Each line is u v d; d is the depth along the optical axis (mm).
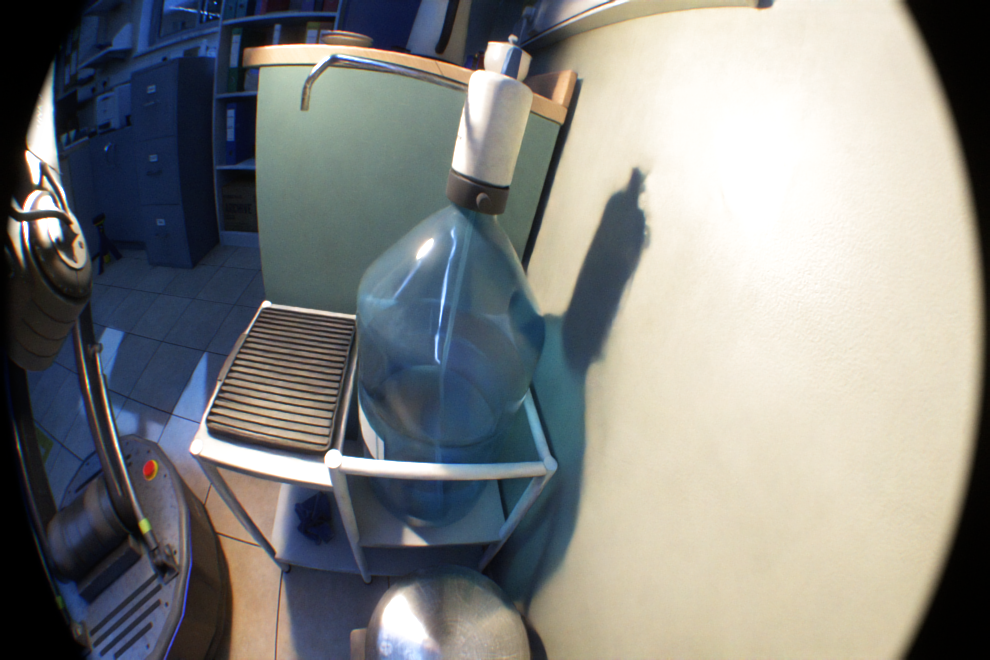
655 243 277
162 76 504
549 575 395
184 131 746
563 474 405
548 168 540
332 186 430
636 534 253
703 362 211
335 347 445
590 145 401
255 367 355
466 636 295
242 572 435
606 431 329
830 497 84
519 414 580
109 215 681
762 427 149
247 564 457
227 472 586
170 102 598
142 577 161
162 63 469
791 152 122
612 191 350
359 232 486
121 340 574
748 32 131
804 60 89
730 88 167
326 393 378
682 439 223
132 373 543
